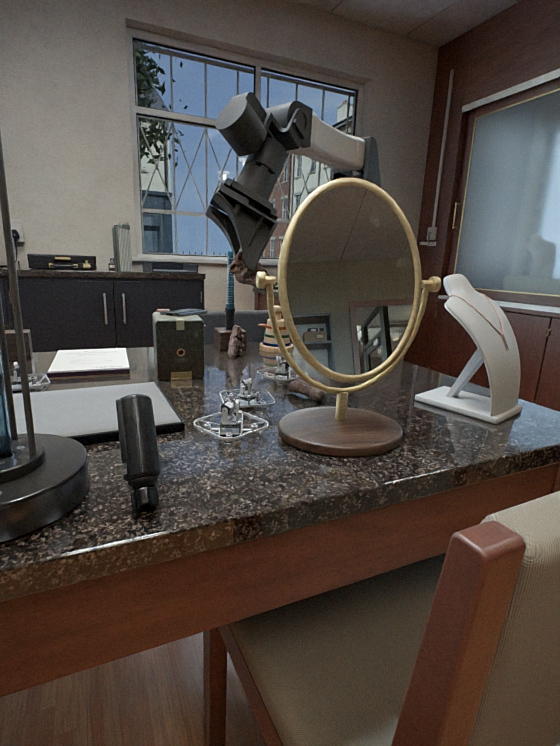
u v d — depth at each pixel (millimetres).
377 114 2953
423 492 484
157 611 399
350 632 590
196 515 389
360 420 574
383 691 509
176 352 803
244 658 583
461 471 502
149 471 384
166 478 452
